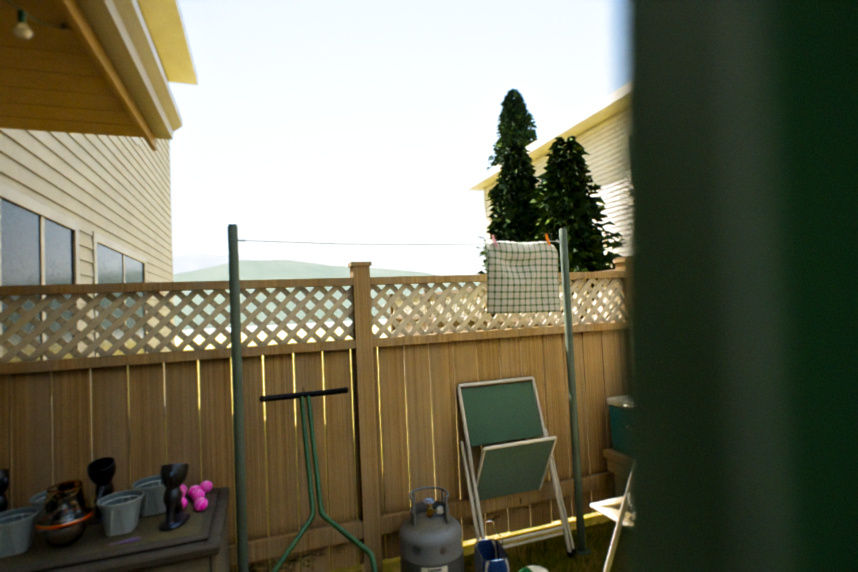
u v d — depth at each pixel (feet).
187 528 5.664
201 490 6.469
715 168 0.404
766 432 0.231
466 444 8.369
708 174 0.412
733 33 0.320
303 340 7.859
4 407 6.542
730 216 0.389
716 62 0.399
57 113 6.419
